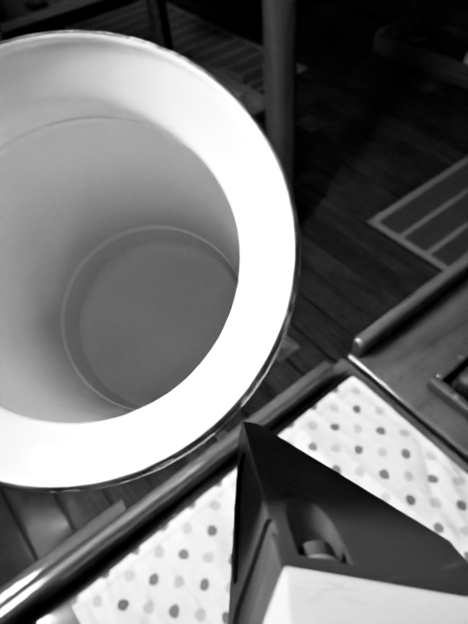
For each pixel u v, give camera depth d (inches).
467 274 25.03
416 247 73.78
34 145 4.41
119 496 53.90
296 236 3.29
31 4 68.10
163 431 3.25
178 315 7.80
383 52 110.57
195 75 3.48
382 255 73.48
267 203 3.44
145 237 7.48
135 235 7.29
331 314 67.32
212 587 16.94
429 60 102.95
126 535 17.81
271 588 2.70
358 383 21.45
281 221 3.38
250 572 3.38
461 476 18.69
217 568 17.30
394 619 2.40
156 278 7.88
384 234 76.24
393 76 105.81
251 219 3.50
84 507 53.42
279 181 3.35
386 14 121.50
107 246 7.19
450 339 22.69
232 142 3.52
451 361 21.24
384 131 93.34
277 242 3.38
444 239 74.43
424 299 23.02
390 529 3.34
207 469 18.87
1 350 4.78
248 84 107.77
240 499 4.47
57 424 3.44
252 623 2.96
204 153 3.66
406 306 22.62
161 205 6.04
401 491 18.50
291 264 3.26
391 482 18.73
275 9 52.42
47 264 6.00
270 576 2.78
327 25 123.74
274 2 51.97
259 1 136.24
